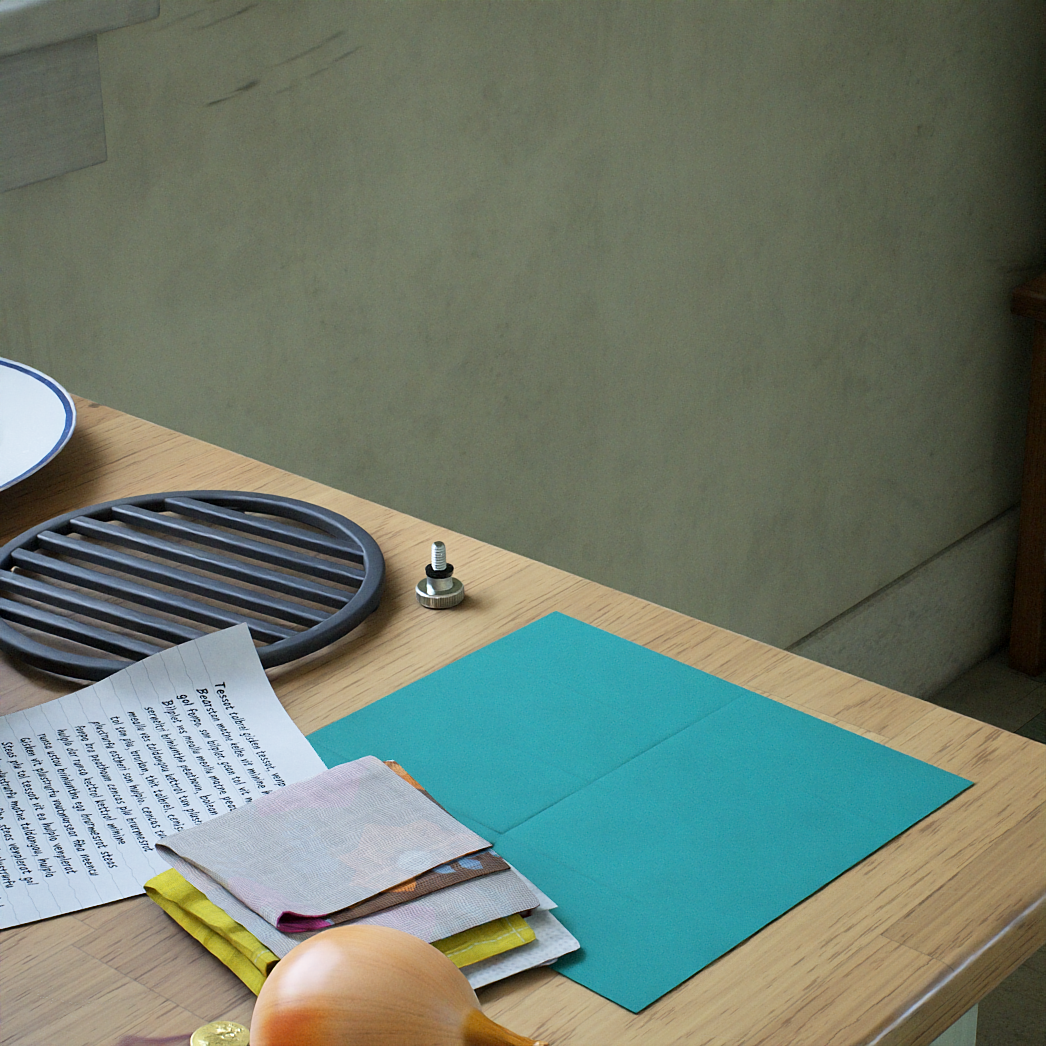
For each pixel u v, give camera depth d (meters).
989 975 0.844
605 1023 0.799
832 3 2.084
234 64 1.580
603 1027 0.798
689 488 2.115
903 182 2.250
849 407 2.283
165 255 1.580
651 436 2.051
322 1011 0.707
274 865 0.855
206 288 1.615
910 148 2.244
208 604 1.078
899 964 0.826
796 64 2.068
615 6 1.862
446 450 1.850
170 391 1.615
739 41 1.997
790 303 2.159
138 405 1.596
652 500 2.077
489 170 1.801
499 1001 0.811
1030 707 2.506
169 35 1.532
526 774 0.941
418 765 0.948
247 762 0.952
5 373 1.276
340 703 0.995
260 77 1.601
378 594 1.063
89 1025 0.803
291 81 1.623
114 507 1.145
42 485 1.198
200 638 1.004
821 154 2.133
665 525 2.102
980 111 2.322
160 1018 0.806
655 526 2.091
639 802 0.921
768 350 2.152
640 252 1.970
